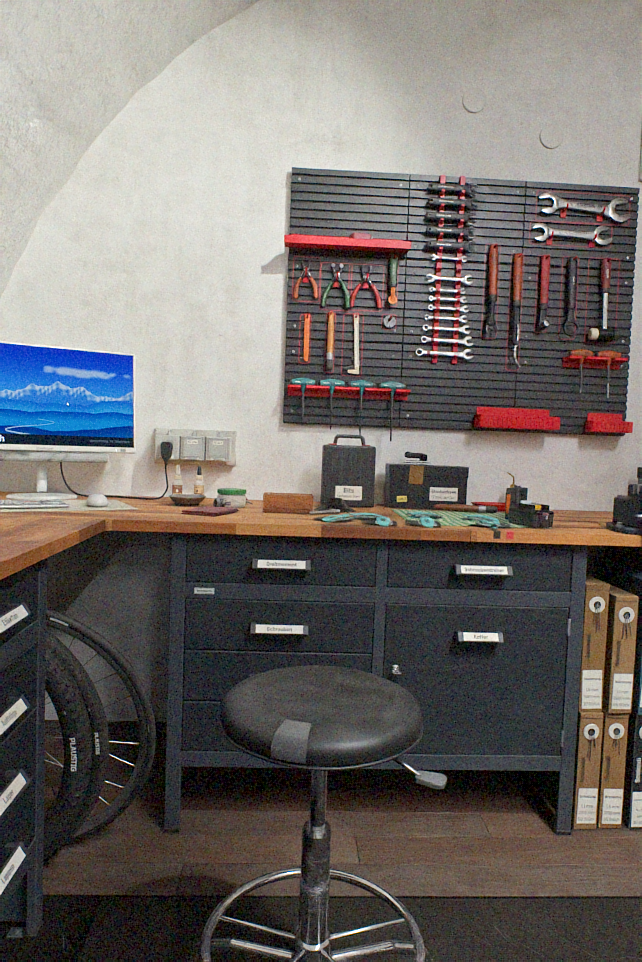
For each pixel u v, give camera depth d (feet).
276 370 7.701
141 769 5.187
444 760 5.736
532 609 5.704
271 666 5.621
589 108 7.714
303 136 7.581
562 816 5.811
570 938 4.558
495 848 5.594
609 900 4.964
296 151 7.584
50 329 7.551
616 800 5.928
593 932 4.623
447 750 5.735
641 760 5.905
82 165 7.475
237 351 7.667
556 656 5.737
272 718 3.182
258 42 7.502
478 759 5.750
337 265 7.576
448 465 7.861
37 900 4.386
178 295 7.599
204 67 7.485
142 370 7.630
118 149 7.485
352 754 3.017
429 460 7.847
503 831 5.848
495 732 5.747
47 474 7.638
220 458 7.410
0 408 6.571
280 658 5.621
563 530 5.770
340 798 6.299
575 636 5.729
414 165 7.658
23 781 3.792
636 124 7.748
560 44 7.659
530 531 5.609
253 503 7.214
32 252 7.498
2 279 7.355
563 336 7.747
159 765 6.805
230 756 5.643
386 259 7.599
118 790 6.290
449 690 5.707
